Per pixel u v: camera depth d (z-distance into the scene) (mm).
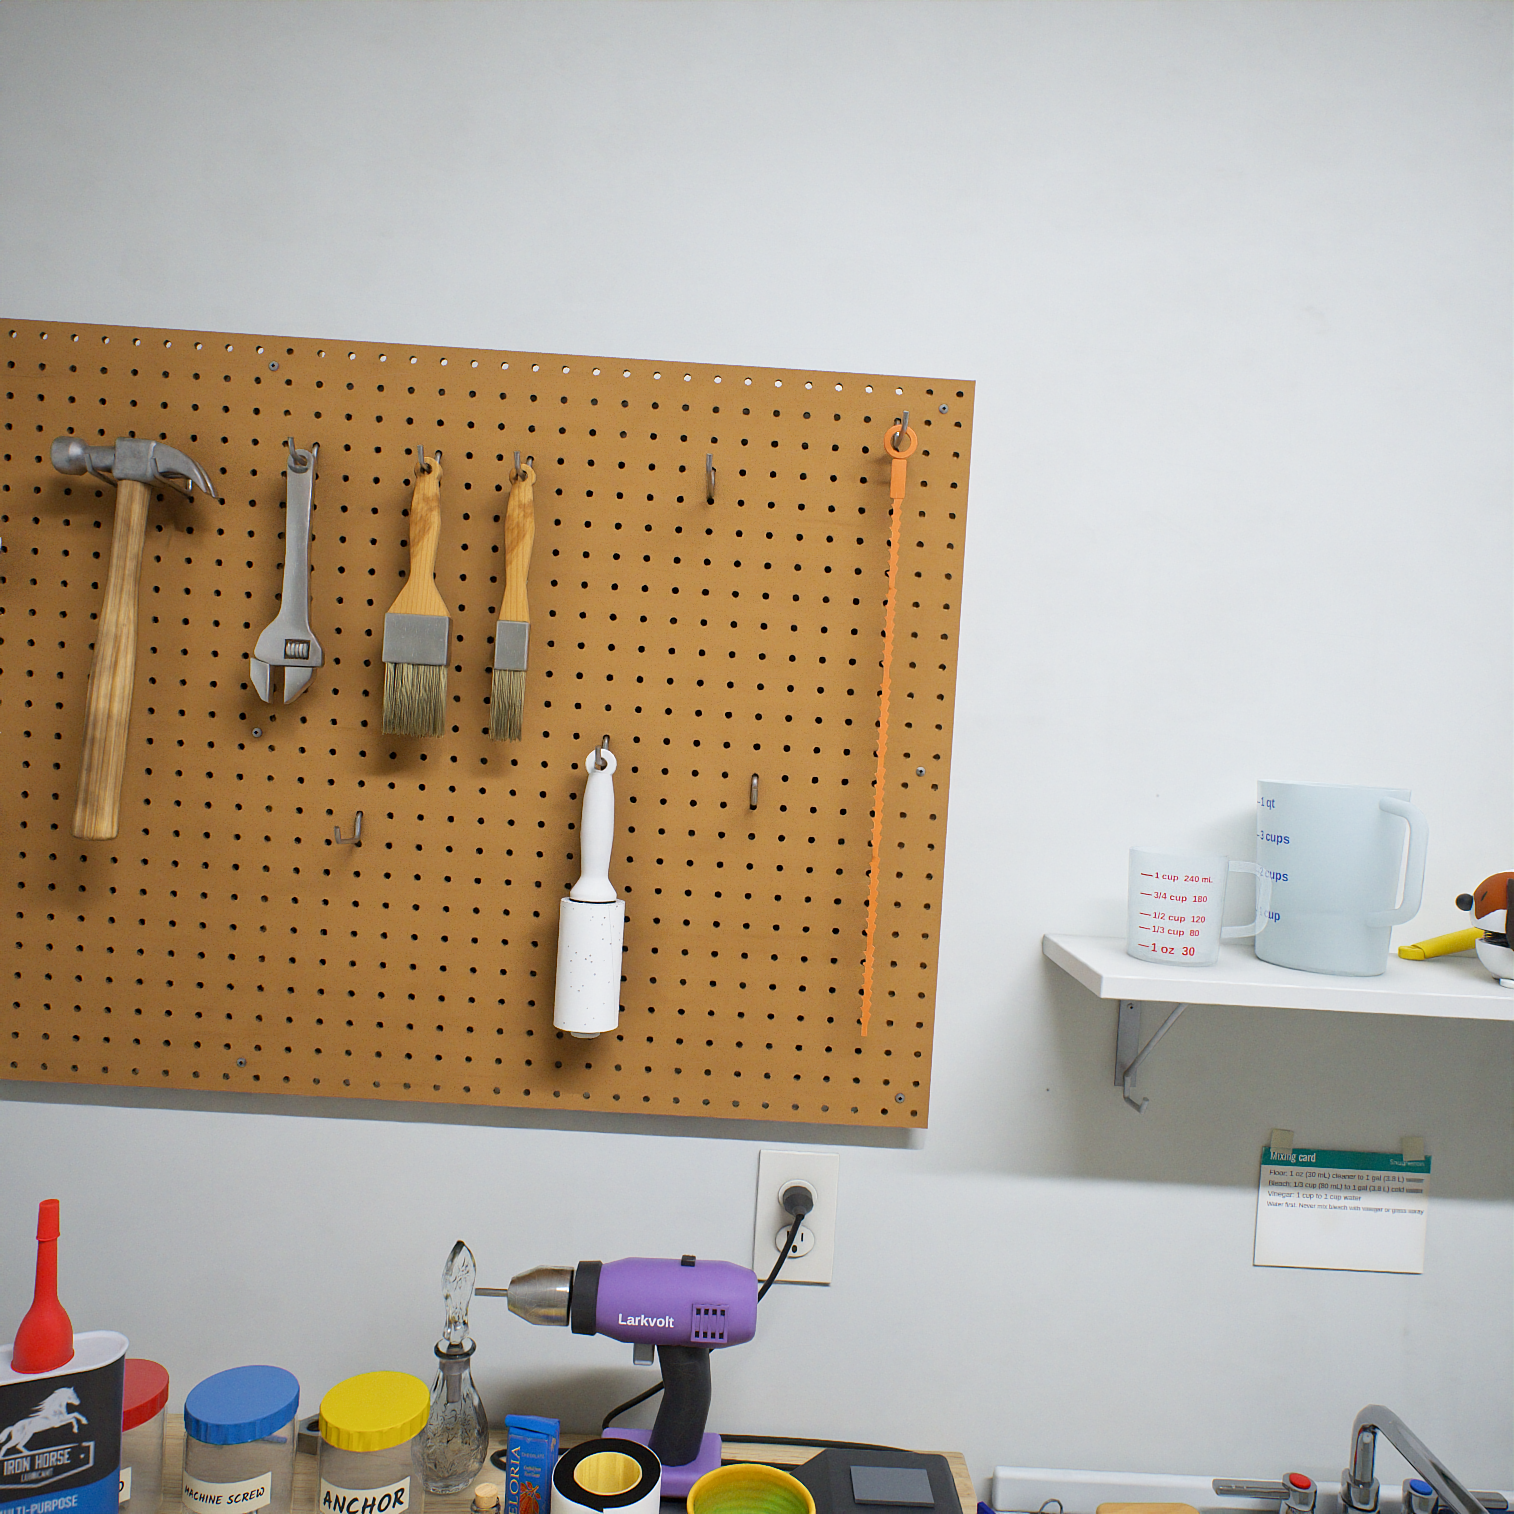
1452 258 1024
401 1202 1036
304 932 1004
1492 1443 1058
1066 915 1037
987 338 1020
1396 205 1021
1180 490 1026
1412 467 1029
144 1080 1006
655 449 996
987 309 1019
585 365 993
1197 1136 1045
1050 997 1039
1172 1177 1046
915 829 1009
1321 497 1028
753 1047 1013
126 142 1004
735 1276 900
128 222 1006
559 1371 1043
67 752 996
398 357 990
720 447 997
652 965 1010
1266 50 1016
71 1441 806
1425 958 1006
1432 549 1031
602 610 999
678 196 1012
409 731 963
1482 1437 1057
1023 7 1011
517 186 1010
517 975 1008
